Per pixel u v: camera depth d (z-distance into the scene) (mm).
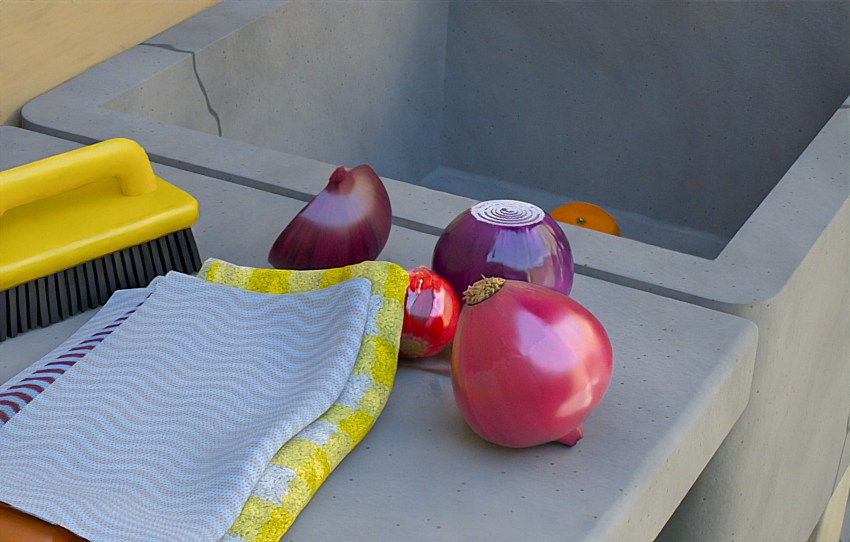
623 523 821
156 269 1000
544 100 1665
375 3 1548
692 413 894
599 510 816
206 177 1133
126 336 916
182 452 821
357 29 1531
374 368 875
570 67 1637
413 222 1072
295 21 1434
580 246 1041
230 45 1357
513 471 844
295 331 910
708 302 989
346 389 869
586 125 1652
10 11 1195
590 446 863
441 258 948
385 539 797
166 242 1005
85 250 963
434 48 1676
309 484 808
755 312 987
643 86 1606
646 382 915
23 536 737
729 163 1591
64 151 1168
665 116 1606
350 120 1563
